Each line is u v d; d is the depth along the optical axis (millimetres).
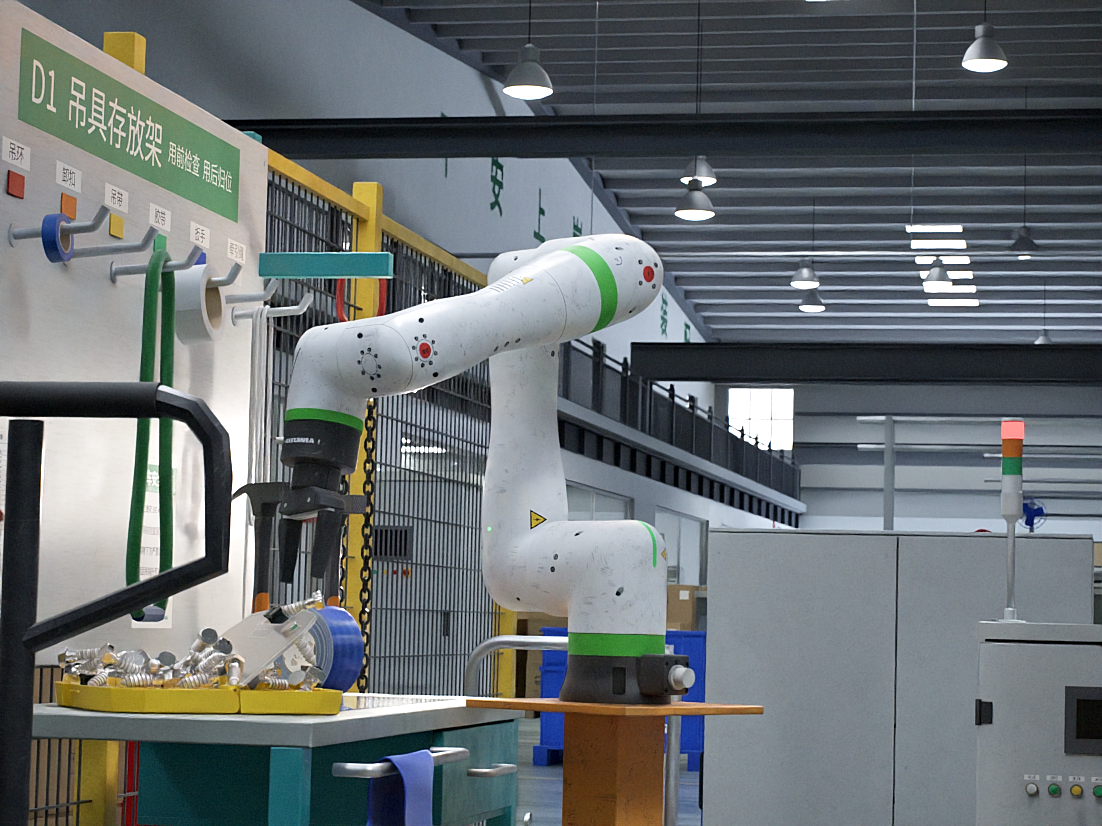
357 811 3821
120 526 3838
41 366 3548
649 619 3716
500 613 6698
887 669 7441
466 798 3958
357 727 3357
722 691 7528
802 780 7463
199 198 4157
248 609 4416
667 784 5417
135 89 3880
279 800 3163
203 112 4172
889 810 7408
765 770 7486
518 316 3590
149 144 3938
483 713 4039
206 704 3312
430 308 3507
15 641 2492
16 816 2482
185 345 4101
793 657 7496
